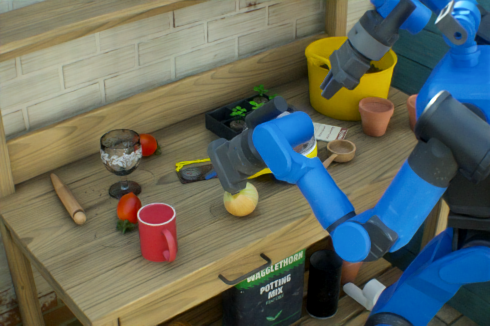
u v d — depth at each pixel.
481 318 2.564
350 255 1.370
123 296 1.480
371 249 1.353
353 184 1.821
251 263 1.709
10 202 1.750
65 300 1.627
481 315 2.560
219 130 1.996
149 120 2.003
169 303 1.587
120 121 1.941
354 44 1.520
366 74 1.983
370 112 1.959
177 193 1.788
